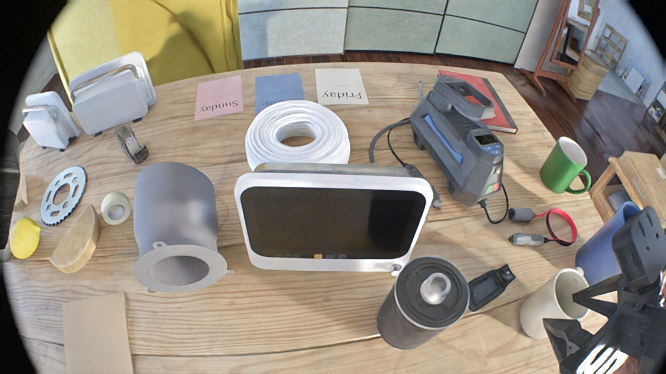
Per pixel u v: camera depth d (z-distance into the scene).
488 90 0.730
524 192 0.563
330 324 0.398
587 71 2.177
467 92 0.478
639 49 2.961
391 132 0.612
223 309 0.392
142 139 0.553
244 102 0.631
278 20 1.848
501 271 0.450
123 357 0.321
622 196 1.356
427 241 0.481
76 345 0.308
